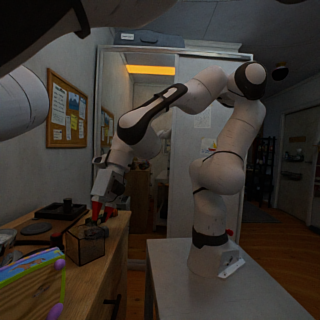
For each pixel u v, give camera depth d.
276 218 3.173
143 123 0.501
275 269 1.780
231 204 1.676
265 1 1.611
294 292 1.564
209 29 1.876
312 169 2.817
